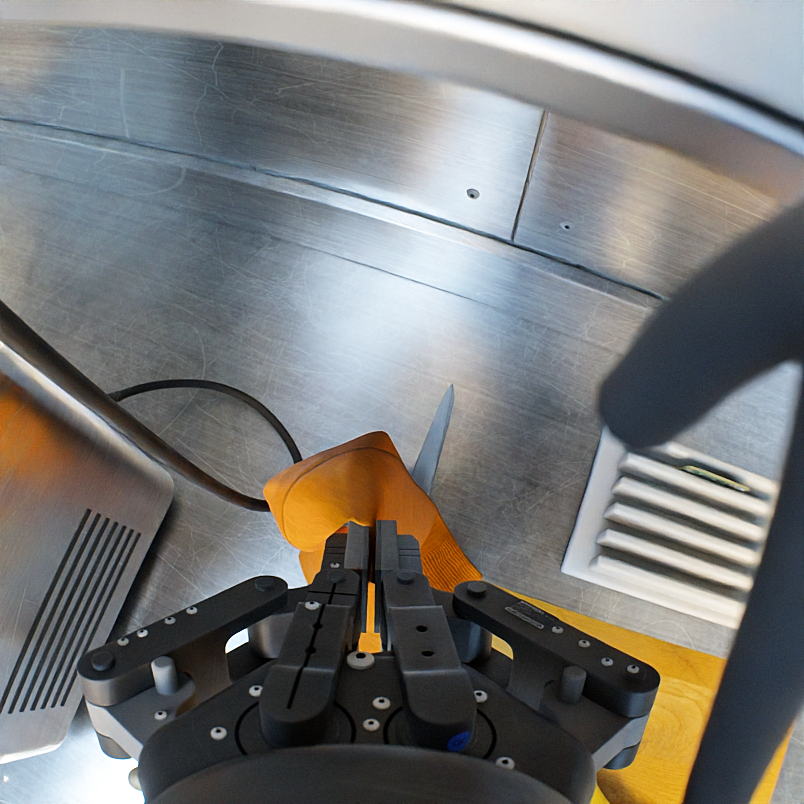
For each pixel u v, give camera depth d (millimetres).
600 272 396
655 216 319
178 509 383
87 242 468
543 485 395
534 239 380
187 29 51
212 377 420
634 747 114
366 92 316
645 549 349
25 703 253
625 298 379
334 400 415
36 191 494
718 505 378
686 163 276
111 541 304
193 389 417
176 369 422
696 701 337
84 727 323
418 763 64
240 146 397
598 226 346
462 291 442
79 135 437
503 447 404
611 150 290
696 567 344
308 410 412
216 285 451
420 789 60
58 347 428
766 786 311
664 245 336
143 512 332
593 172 309
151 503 339
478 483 395
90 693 105
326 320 440
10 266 459
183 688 116
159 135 414
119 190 482
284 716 92
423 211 397
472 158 335
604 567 346
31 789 303
